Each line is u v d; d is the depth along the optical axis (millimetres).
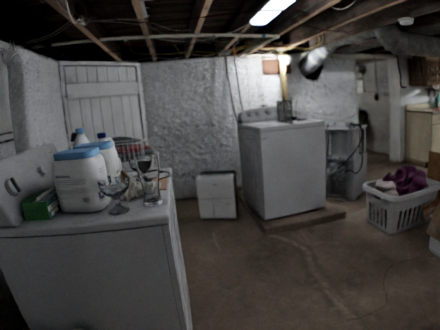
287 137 2478
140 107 3307
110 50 2429
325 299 1515
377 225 2253
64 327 867
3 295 1128
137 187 1089
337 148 3074
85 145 1091
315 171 2600
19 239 796
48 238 812
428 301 1236
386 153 4802
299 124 2485
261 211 2615
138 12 1496
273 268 1927
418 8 1641
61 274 836
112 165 1091
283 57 3188
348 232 2288
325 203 2684
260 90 3571
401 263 1693
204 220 2898
